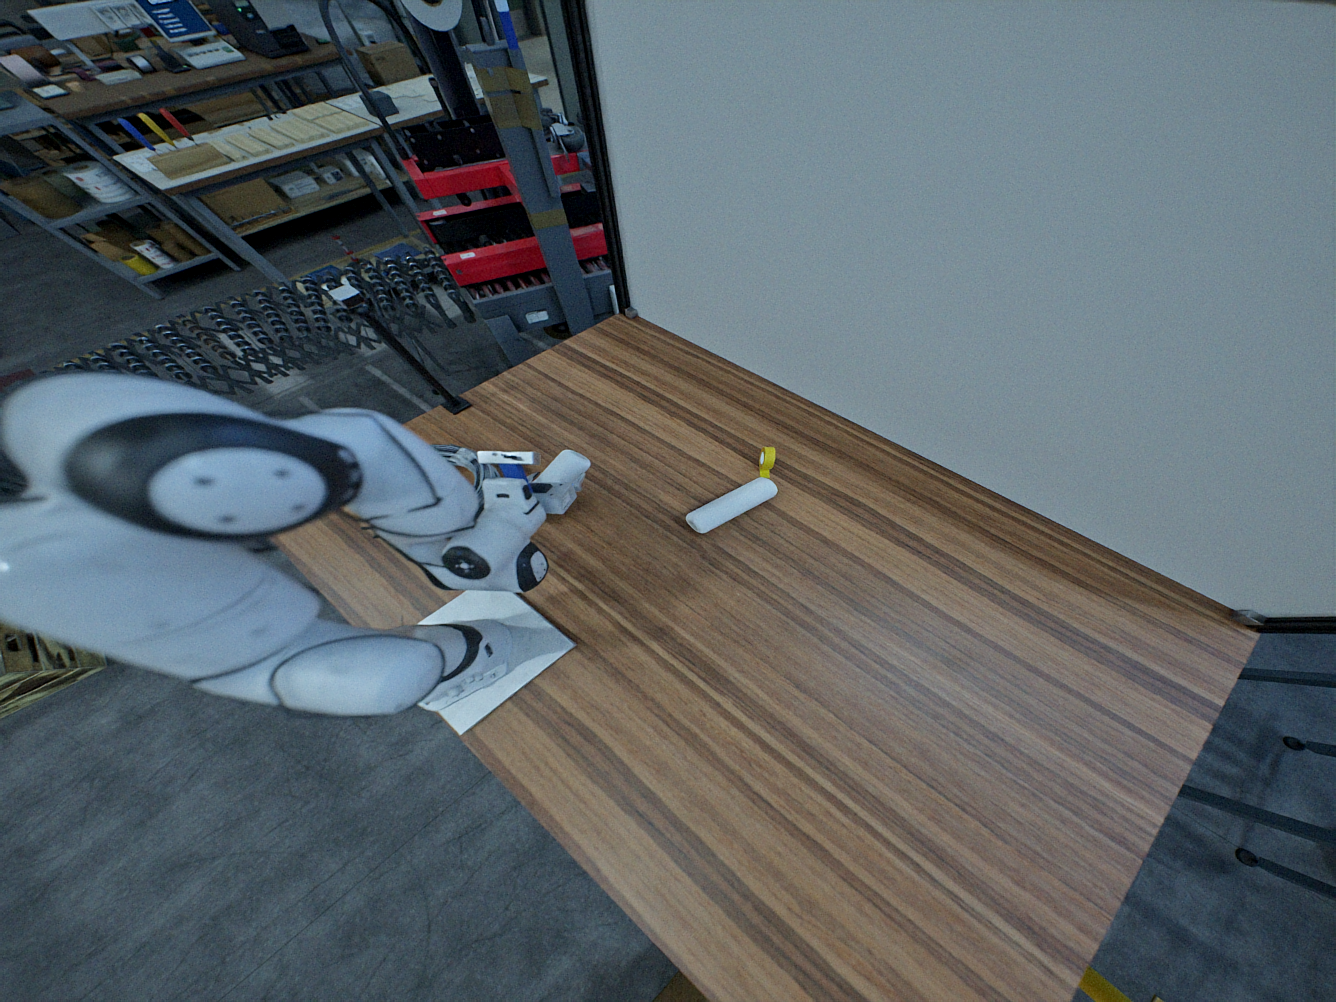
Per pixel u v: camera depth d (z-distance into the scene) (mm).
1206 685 704
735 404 1018
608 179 830
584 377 1066
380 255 2554
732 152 644
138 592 231
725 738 671
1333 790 1349
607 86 681
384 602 784
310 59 2299
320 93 4156
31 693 1459
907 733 673
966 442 829
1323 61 316
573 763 656
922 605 774
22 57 2167
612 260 1015
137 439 179
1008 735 670
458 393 2227
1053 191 463
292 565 1755
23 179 2092
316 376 2297
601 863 596
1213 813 1322
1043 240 502
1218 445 566
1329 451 500
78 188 2277
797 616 766
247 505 210
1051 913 567
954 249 567
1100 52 372
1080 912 567
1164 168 403
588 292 1534
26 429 194
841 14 451
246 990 1147
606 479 915
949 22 410
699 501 886
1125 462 664
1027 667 720
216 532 212
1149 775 643
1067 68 390
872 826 615
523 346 1616
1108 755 656
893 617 763
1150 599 776
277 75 2291
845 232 638
